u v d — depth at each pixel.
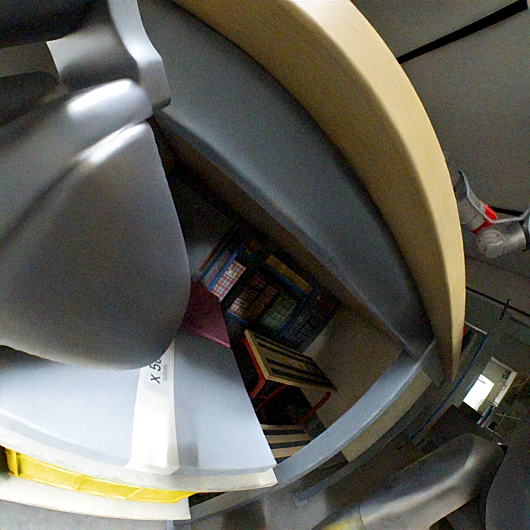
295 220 0.077
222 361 0.385
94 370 0.160
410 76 1.016
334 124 0.064
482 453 0.066
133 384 0.190
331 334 0.921
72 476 0.110
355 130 0.059
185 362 0.304
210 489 0.138
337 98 0.051
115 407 0.143
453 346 0.166
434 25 0.506
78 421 0.097
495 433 1.033
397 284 0.115
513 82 0.400
